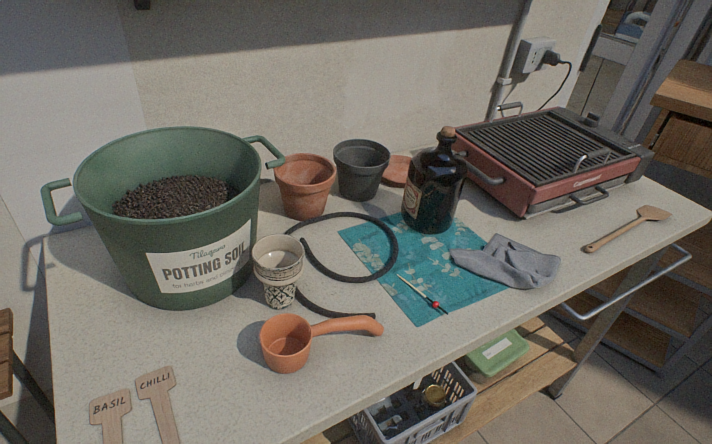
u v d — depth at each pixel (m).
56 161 0.737
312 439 1.162
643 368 1.679
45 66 0.652
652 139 1.313
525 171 0.922
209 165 0.759
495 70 1.164
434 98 1.108
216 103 0.821
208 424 0.543
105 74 0.698
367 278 0.747
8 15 0.597
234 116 0.855
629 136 2.134
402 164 1.068
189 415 0.550
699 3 1.760
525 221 0.928
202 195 0.725
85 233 0.801
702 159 1.252
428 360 0.639
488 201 0.978
